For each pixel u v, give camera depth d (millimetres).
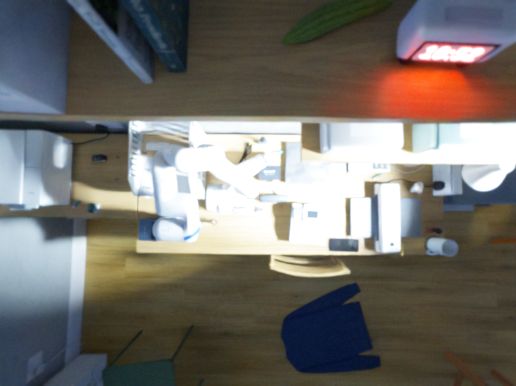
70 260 1791
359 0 343
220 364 1876
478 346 1884
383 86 373
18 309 1423
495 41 317
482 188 878
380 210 1143
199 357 1878
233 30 378
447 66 375
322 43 377
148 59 356
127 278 1911
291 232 1143
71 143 1190
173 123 1024
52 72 347
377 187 1161
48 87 341
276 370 1873
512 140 598
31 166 1040
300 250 1191
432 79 374
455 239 1928
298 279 1911
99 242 1926
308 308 1889
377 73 374
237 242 1193
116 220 1936
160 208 853
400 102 372
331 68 375
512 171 1229
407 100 372
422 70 375
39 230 1542
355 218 1176
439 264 1917
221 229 1196
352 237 1194
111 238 1928
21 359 1450
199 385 1787
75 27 378
